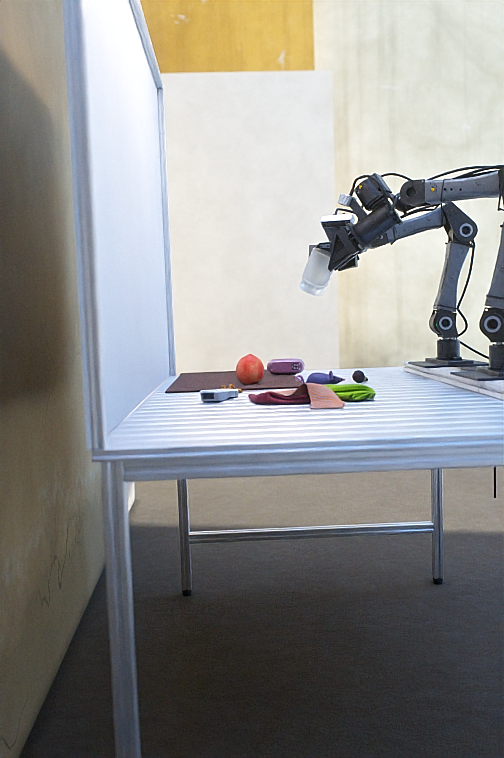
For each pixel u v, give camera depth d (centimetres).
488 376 156.2
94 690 181.9
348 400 149.5
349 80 1035.9
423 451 105.4
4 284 157.6
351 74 1035.4
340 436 106.7
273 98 848.0
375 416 126.3
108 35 133.4
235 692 178.5
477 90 1046.6
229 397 161.5
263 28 971.5
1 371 152.9
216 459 104.5
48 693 181.2
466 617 217.4
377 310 1065.0
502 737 155.7
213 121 846.5
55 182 214.0
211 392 155.9
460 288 1068.8
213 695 177.4
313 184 858.5
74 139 99.3
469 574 252.7
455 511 333.0
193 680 185.2
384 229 172.2
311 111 851.5
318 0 1024.6
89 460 251.5
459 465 105.7
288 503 358.0
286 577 256.2
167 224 234.0
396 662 190.9
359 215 174.2
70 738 161.2
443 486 381.5
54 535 195.0
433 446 104.3
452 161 1053.0
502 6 1038.7
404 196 167.6
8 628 150.6
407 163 1049.8
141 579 259.4
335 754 151.8
